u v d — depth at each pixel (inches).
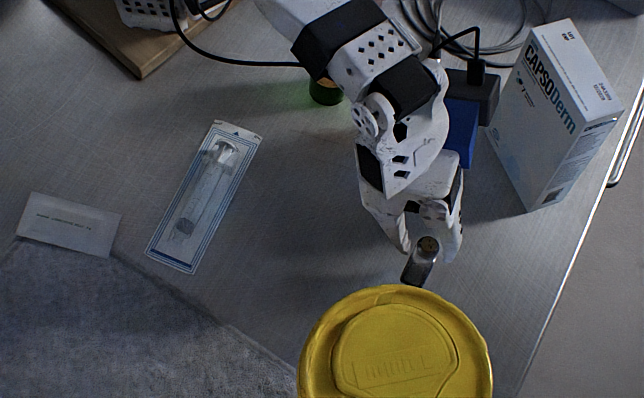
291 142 30.43
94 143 29.88
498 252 29.25
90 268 27.88
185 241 28.59
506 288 28.72
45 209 28.38
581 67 25.42
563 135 26.10
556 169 27.16
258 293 28.05
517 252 29.30
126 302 27.50
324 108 31.11
